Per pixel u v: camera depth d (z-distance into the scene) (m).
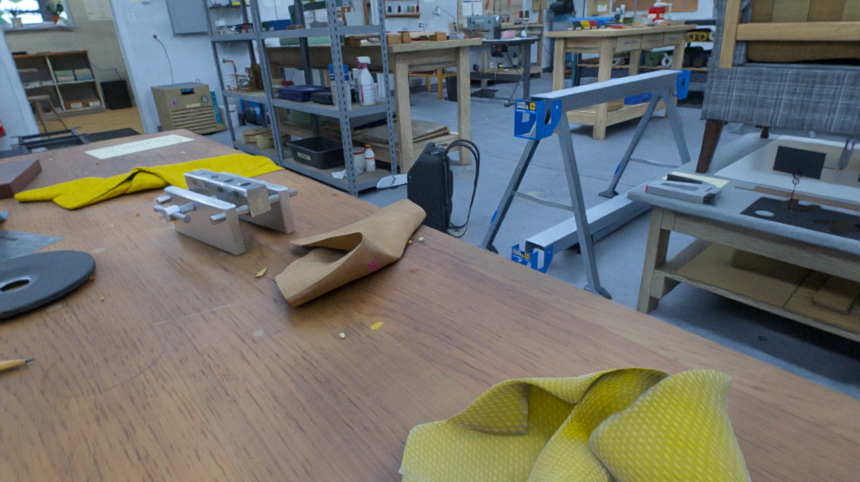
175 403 0.278
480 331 0.330
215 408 0.273
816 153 1.205
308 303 0.374
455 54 3.200
